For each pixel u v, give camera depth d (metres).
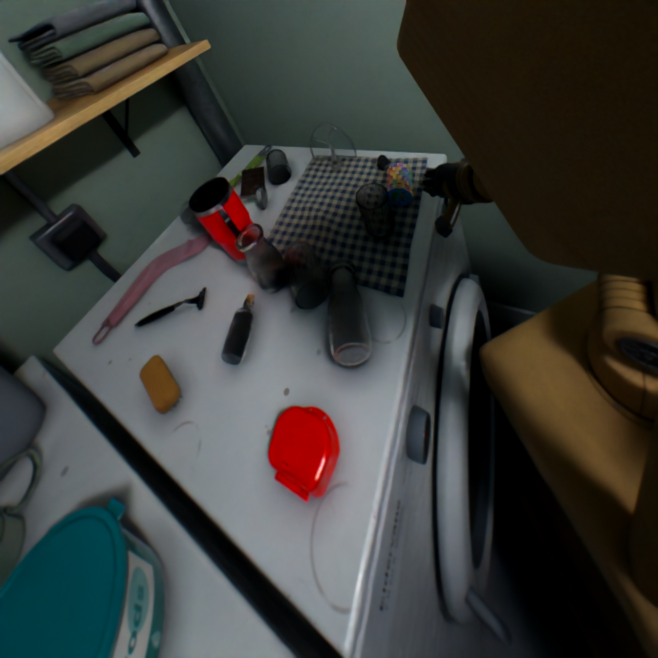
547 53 0.079
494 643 0.730
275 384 0.485
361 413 0.424
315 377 0.476
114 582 0.296
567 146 0.085
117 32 0.725
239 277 0.676
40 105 0.590
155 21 0.986
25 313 0.762
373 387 0.443
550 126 0.088
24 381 0.624
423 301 0.541
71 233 0.780
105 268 0.842
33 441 0.523
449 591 0.495
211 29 1.117
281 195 0.862
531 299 1.120
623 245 0.081
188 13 1.126
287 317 0.568
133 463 0.480
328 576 0.324
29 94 0.576
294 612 0.415
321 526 0.353
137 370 0.574
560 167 0.091
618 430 0.415
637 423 0.413
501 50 0.094
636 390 0.395
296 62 1.022
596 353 0.433
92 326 0.691
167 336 0.612
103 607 0.287
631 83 0.063
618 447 0.403
